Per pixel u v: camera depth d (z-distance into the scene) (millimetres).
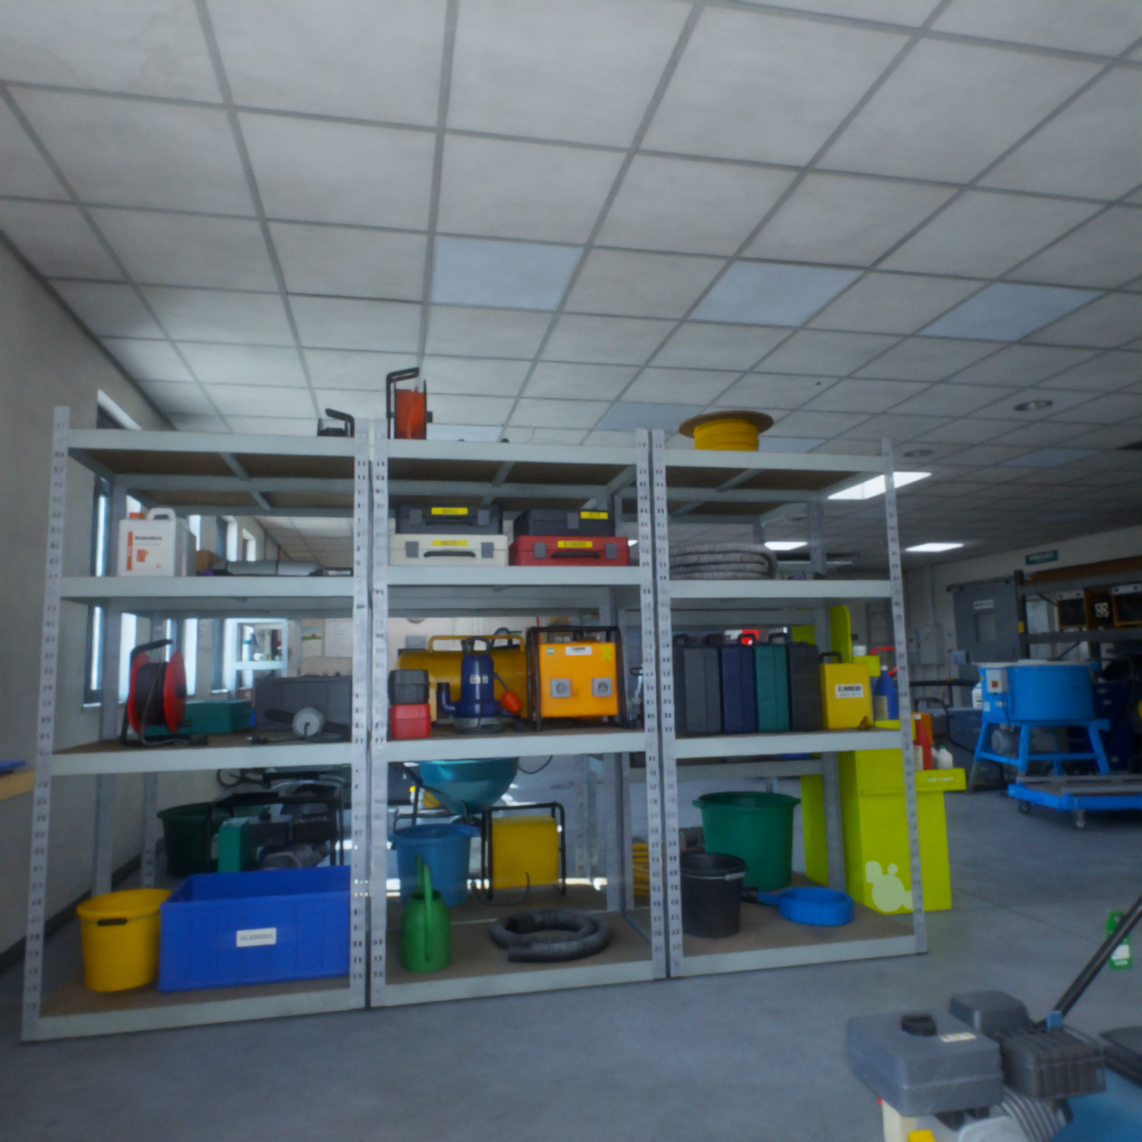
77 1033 2496
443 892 3534
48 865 3461
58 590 2627
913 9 2057
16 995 2842
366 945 3095
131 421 4575
